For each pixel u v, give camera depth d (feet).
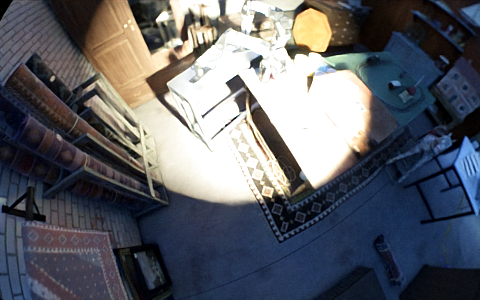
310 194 5.016
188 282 3.904
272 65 2.841
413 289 3.117
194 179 5.223
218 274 4.052
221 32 6.334
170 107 6.492
